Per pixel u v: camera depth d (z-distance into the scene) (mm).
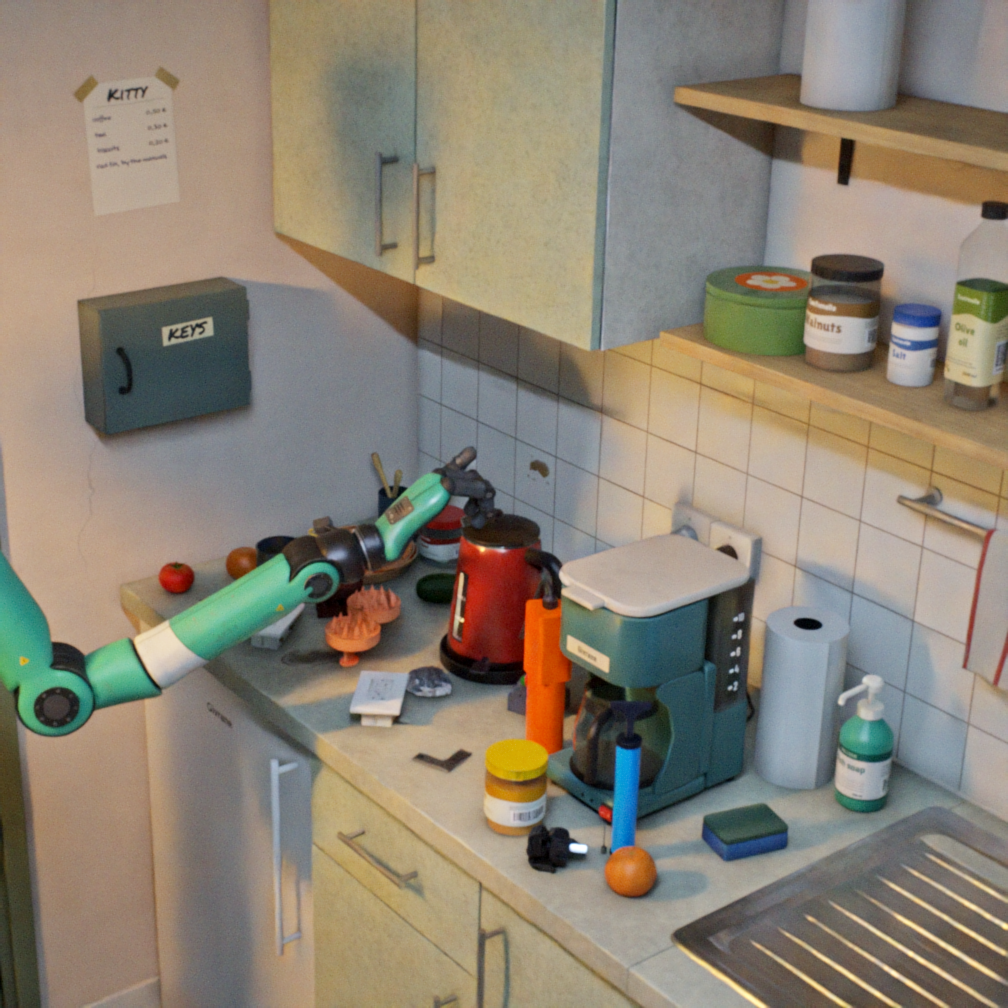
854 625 2478
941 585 2337
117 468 2907
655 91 2256
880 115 2073
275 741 2669
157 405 2823
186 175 2821
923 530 2342
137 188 2774
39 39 2604
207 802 2913
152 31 2710
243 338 2885
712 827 2245
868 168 2299
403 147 2567
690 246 2380
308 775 2606
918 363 2152
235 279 2936
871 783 2321
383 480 3147
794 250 2432
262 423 3058
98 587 2954
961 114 2091
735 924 2103
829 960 2049
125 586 2949
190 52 2760
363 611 2751
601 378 2806
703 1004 1967
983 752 2339
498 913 2242
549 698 2398
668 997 1978
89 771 3057
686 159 2327
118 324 2736
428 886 2368
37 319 2738
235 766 2799
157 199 2802
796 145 2389
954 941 2091
